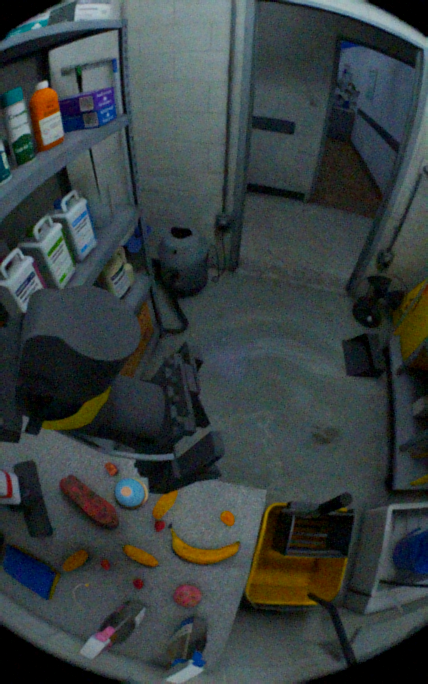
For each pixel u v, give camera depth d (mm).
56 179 1075
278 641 532
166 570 481
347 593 959
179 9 775
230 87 1177
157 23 866
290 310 2090
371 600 749
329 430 1572
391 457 1449
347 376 1781
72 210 808
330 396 1701
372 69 2956
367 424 1585
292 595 841
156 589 450
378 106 3082
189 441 1536
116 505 566
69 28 330
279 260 2408
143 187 1847
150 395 236
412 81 1787
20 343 162
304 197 3025
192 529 544
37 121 544
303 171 2772
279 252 2471
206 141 1502
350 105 4737
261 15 1395
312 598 577
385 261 1791
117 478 605
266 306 2105
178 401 233
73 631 327
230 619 406
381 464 1429
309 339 1946
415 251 1694
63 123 710
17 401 161
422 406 1351
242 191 1770
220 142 1492
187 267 1884
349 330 1999
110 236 1045
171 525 541
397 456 1304
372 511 1176
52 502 549
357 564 1047
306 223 2776
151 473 251
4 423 150
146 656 312
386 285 1756
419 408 1378
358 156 4315
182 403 228
